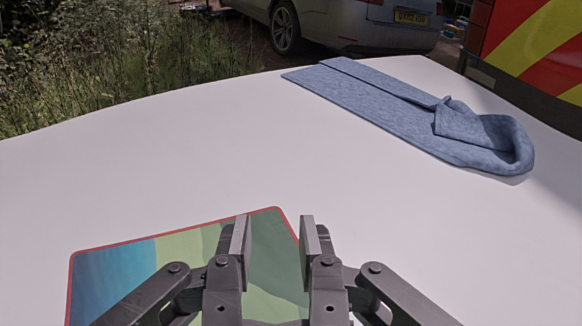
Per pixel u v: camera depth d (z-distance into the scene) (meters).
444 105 0.474
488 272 0.256
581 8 0.740
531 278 0.246
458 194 0.349
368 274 0.111
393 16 2.602
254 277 0.253
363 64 0.671
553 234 0.292
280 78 0.600
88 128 0.438
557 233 0.293
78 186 0.331
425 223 0.311
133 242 0.272
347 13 2.517
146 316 0.089
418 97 0.549
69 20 2.615
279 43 3.438
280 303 0.235
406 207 0.330
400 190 0.352
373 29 2.597
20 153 0.379
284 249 0.279
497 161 0.378
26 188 0.319
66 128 0.439
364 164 0.389
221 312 0.086
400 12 2.602
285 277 0.255
